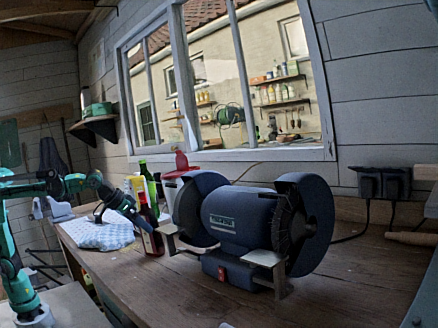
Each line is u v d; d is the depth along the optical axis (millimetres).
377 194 680
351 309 408
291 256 479
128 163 1875
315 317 414
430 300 307
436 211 256
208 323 449
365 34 641
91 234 908
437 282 340
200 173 671
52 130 2321
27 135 2158
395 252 547
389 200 685
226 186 627
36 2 1653
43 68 2200
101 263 745
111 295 607
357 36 660
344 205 795
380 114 676
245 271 525
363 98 703
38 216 1208
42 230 2107
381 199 707
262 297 508
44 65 2203
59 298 809
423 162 607
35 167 2224
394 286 429
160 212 1213
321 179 500
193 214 677
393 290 419
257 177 1061
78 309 747
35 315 612
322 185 503
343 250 626
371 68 660
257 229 513
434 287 331
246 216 522
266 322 429
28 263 2143
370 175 687
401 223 663
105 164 2237
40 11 1502
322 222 508
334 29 705
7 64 1940
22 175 564
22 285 597
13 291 573
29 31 2035
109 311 850
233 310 480
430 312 282
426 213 267
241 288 543
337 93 759
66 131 2174
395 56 597
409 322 284
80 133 2224
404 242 568
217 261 584
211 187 691
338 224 787
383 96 656
